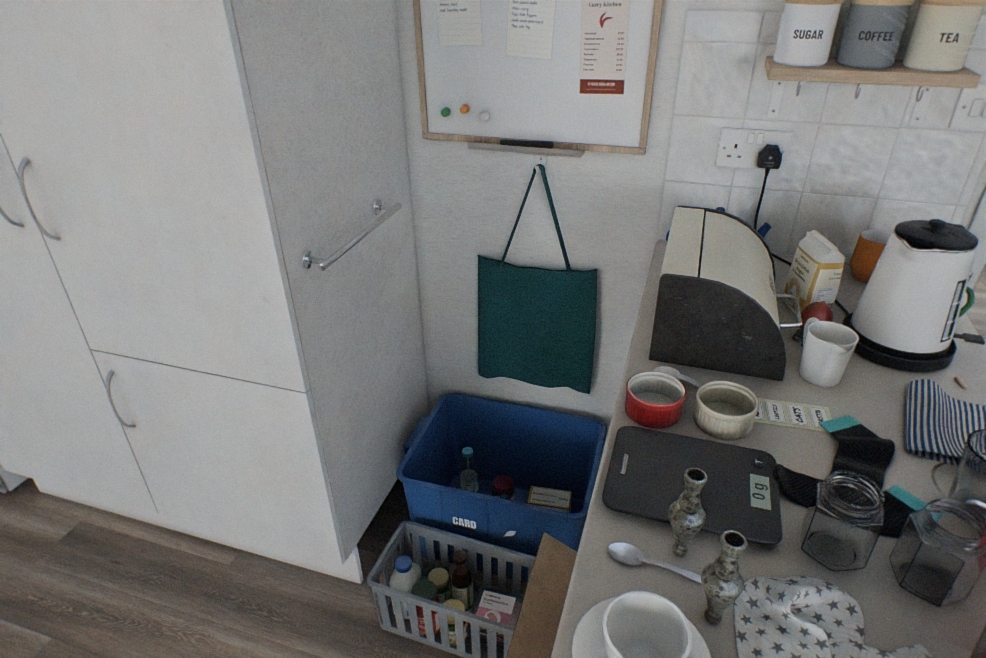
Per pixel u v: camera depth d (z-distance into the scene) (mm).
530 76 1453
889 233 1344
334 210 1355
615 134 1460
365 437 1670
